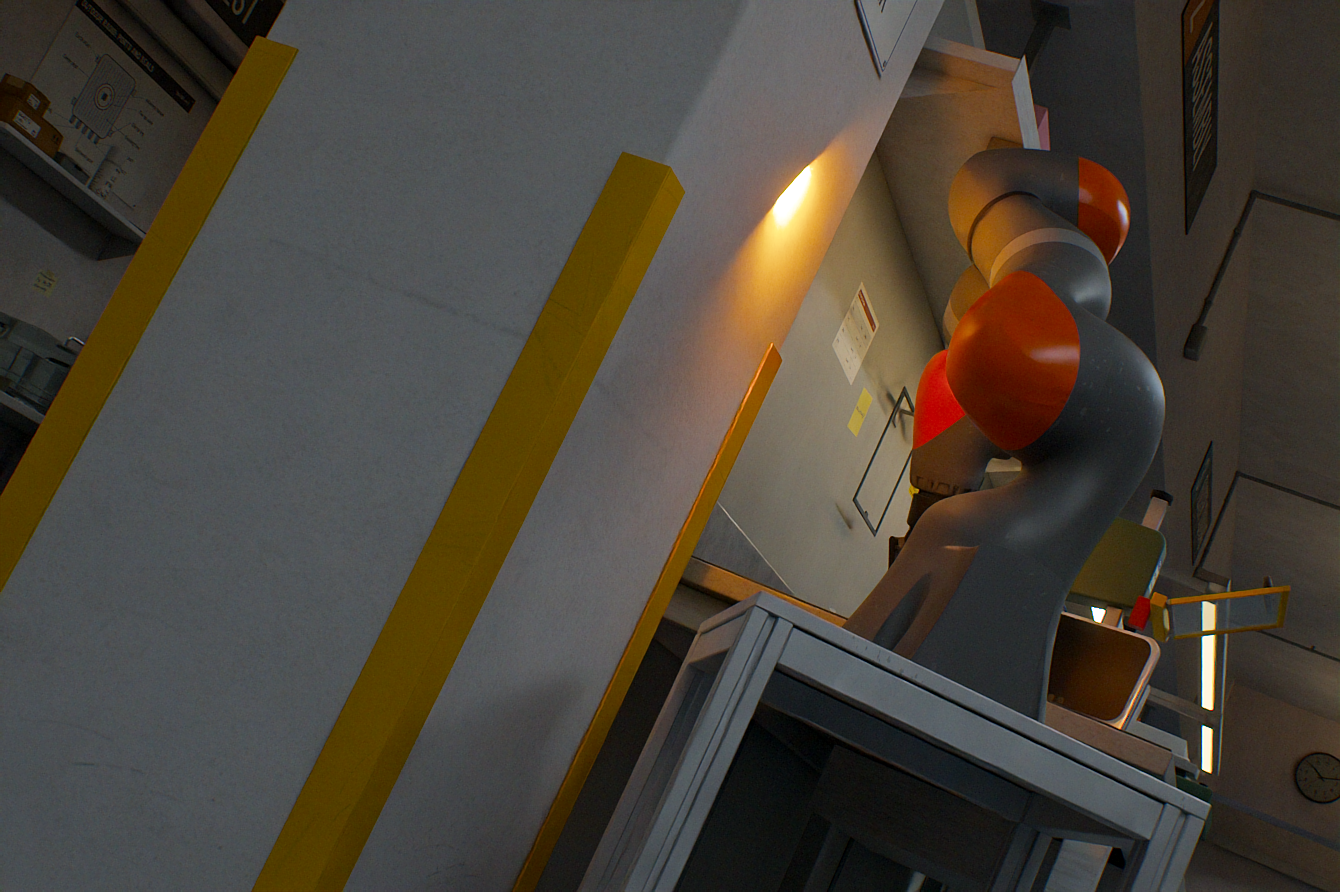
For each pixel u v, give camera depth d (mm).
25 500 1803
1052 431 1833
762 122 1907
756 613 1610
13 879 1672
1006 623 1718
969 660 1708
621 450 1871
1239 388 7255
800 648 1611
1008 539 1787
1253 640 11192
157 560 1744
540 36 1828
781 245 2076
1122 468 1841
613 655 2046
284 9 1927
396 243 1791
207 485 1757
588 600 1928
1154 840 1617
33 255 6060
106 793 1676
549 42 1822
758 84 1864
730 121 1833
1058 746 1621
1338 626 10033
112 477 1789
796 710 1999
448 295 1756
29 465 1816
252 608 1700
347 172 1835
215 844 1630
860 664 1615
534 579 1789
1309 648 10673
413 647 1639
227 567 1721
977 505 1816
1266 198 5651
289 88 1890
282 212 1840
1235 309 6314
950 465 2501
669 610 2269
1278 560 9361
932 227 2974
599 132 1771
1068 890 2029
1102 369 1825
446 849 1821
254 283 1821
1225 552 9210
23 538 1789
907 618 1781
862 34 2077
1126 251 4550
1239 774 12364
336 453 1731
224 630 1700
